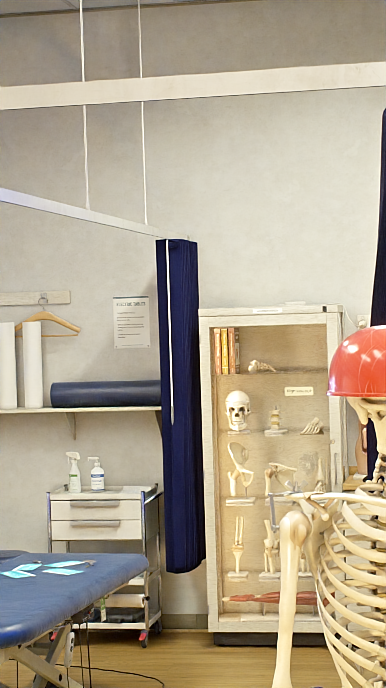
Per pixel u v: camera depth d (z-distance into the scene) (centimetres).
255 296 881.5
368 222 869.3
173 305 829.5
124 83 299.6
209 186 884.9
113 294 896.2
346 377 238.1
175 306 829.1
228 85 295.1
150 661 818.9
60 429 903.5
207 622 889.4
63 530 858.4
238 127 881.2
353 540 249.4
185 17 885.3
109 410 873.4
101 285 897.3
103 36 894.0
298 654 824.5
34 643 682.2
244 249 882.1
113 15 892.7
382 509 239.5
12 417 908.4
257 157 879.7
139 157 891.8
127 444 896.6
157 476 893.8
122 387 877.6
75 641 875.8
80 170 898.1
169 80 297.6
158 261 833.7
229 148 882.4
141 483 895.6
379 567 247.7
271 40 876.9
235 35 880.4
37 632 596.2
